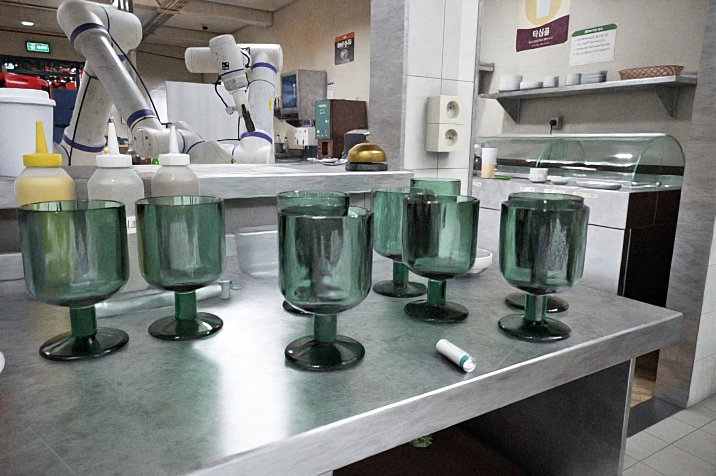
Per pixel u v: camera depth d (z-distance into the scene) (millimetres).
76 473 322
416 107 1113
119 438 359
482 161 3071
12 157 732
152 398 415
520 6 3560
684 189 2016
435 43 1111
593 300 694
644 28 2872
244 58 2072
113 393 422
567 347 532
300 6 6323
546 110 3453
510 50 3665
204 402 409
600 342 557
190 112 5095
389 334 559
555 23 3340
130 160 676
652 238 2464
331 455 384
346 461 392
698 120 1954
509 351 519
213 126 5237
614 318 623
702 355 2093
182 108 5051
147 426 375
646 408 2087
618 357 583
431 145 1129
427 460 908
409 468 885
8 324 574
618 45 3003
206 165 1106
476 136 3607
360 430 395
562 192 2581
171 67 9751
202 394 422
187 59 2084
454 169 1203
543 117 3478
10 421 380
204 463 333
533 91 3219
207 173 879
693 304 2026
